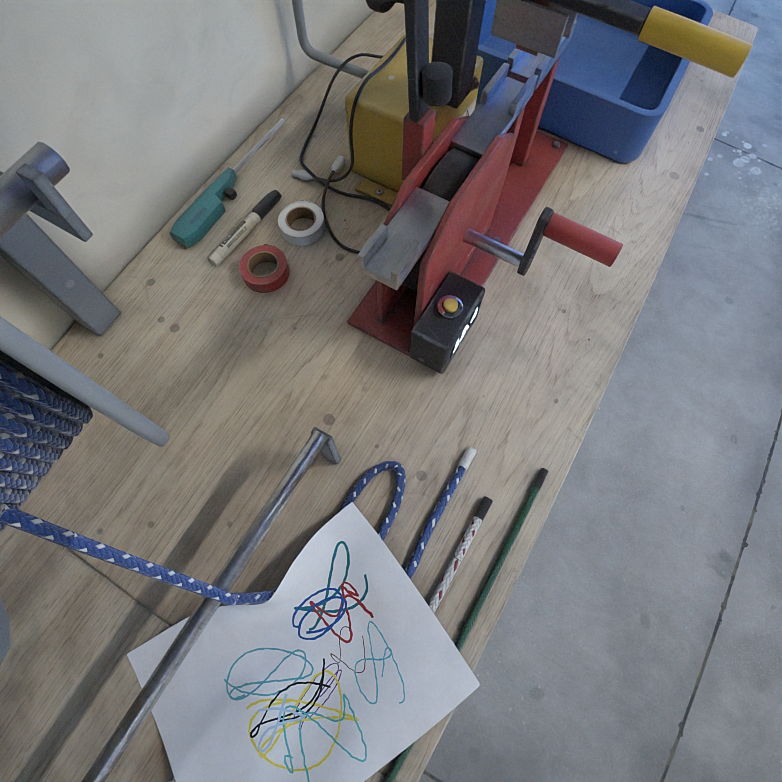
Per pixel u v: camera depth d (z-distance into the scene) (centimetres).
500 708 122.3
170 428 55.2
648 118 62.6
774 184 186.6
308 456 44.3
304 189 67.8
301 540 51.0
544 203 67.2
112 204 57.2
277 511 42.8
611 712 121.9
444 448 54.6
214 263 62.4
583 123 67.6
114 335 59.4
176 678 46.1
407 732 43.9
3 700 45.0
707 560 135.5
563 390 57.2
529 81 49.5
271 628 47.8
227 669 46.4
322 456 54.2
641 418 150.8
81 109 47.9
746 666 125.5
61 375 19.3
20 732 44.1
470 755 118.5
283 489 43.1
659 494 142.3
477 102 73.9
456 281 53.7
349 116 59.9
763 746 118.5
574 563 135.3
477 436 55.1
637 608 131.0
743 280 169.7
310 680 46.2
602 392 57.2
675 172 69.7
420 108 41.7
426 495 52.7
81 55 45.1
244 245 64.3
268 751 43.2
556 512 140.3
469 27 48.1
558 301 61.6
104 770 35.3
